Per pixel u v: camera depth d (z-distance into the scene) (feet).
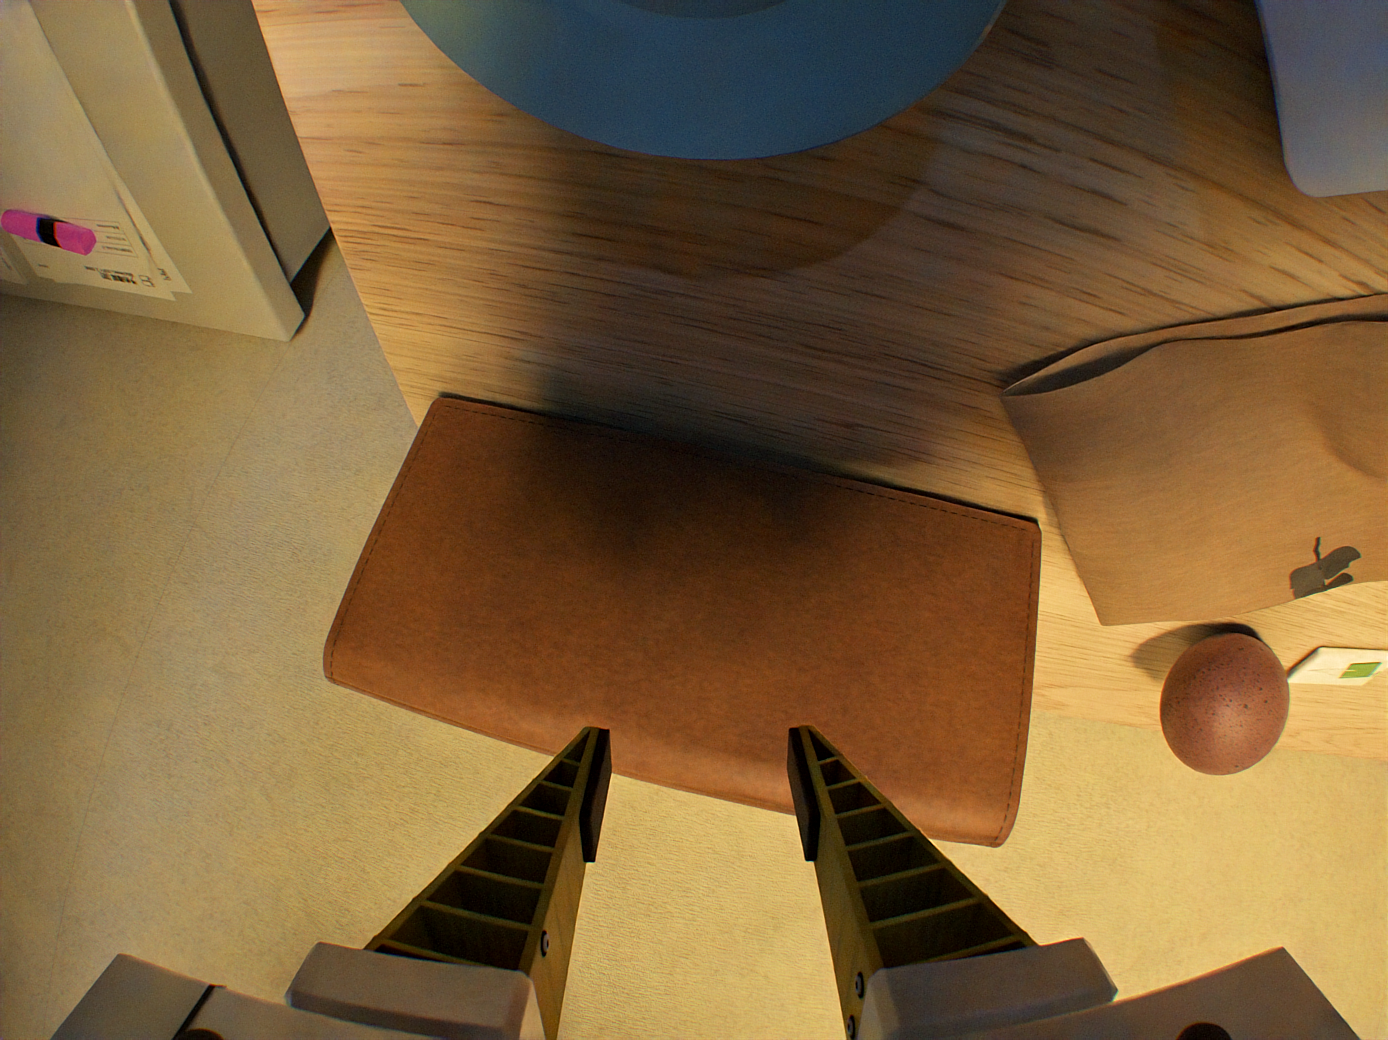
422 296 0.679
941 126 0.411
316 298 1.759
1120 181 0.400
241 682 1.309
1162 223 0.414
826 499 0.753
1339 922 1.109
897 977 0.233
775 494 0.754
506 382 0.779
